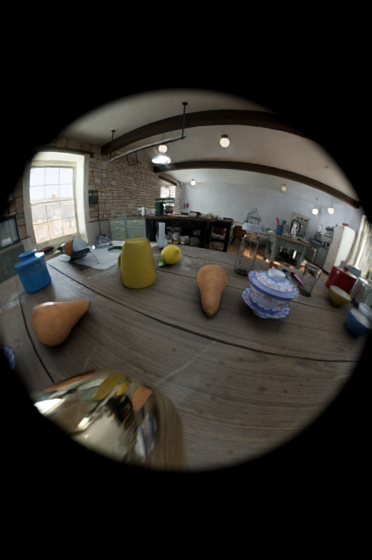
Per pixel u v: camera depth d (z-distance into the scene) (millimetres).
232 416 84
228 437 63
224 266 452
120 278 334
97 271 367
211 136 1705
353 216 1730
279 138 1132
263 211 5191
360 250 1692
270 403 88
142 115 1025
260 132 1180
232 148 2058
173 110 968
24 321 143
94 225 2555
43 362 98
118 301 247
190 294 286
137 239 292
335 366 96
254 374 126
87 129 985
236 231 4244
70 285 282
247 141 1609
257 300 201
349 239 1977
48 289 252
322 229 3755
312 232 4430
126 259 265
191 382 122
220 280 248
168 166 3521
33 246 1353
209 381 123
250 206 5350
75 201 2113
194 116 1053
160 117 1136
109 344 157
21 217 995
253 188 4873
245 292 248
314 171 1584
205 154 2620
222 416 85
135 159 2857
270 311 192
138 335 179
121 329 185
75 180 1865
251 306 208
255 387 110
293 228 3050
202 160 3053
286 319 213
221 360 149
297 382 101
